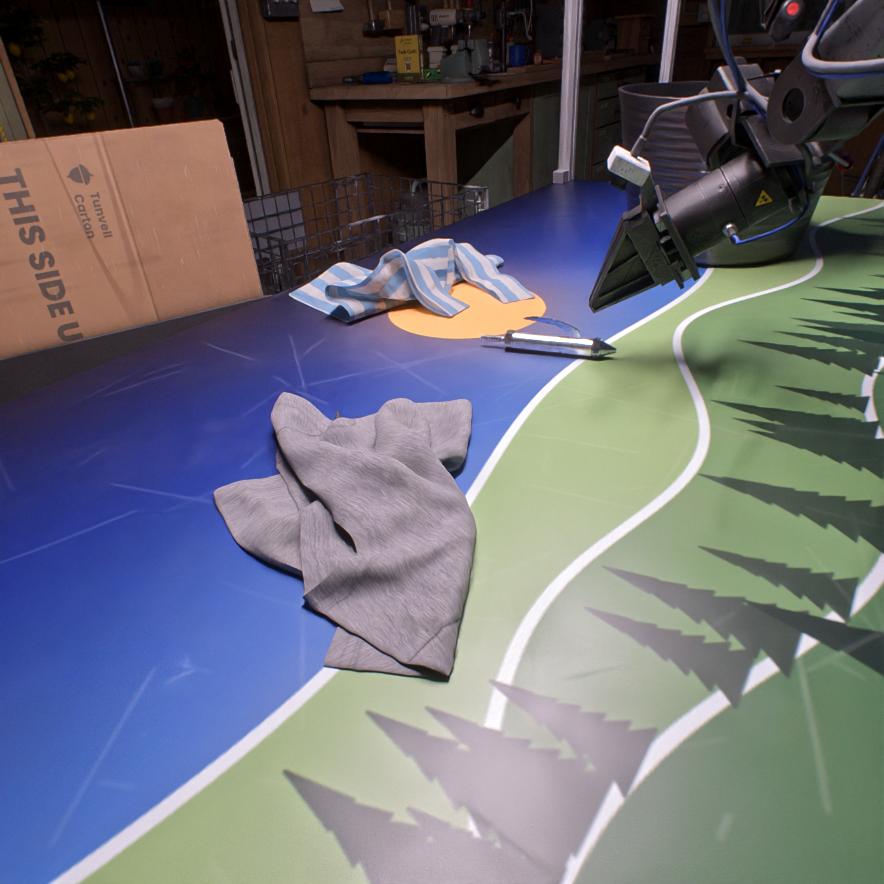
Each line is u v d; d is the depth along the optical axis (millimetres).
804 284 868
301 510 469
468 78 2412
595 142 3677
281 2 2415
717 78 585
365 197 3134
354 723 341
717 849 280
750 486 497
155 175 1261
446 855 284
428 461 478
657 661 365
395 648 376
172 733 342
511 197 3286
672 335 747
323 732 338
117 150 1212
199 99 5086
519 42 3881
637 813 295
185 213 1314
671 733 327
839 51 456
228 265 1397
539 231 1172
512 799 303
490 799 304
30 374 1248
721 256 927
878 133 4077
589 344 696
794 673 353
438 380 680
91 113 4049
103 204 1231
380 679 364
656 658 366
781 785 302
